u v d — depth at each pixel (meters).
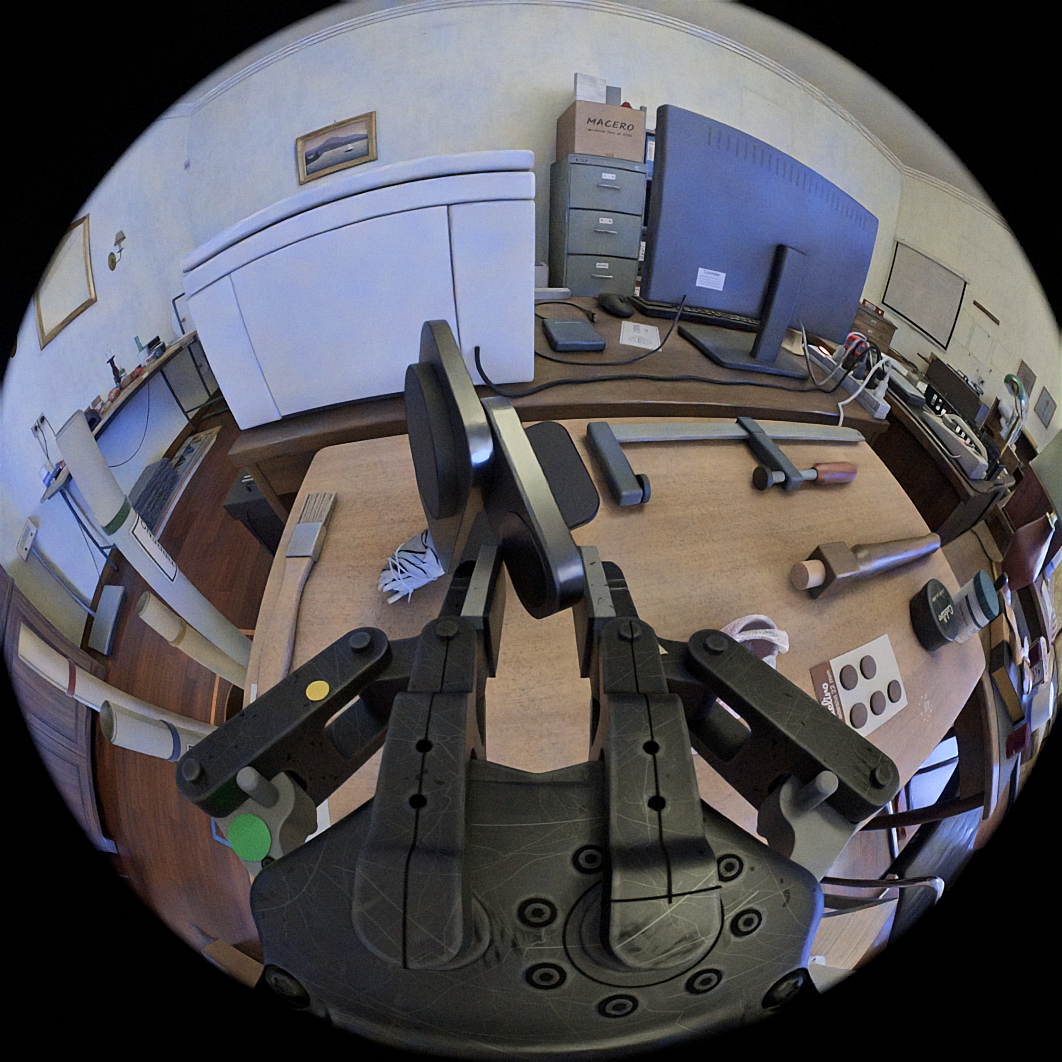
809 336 0.678
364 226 0.227
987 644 0.168
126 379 0.755
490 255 0.279
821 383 0.500
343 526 0.269
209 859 0.284
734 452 0.341
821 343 0.642
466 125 1.205
